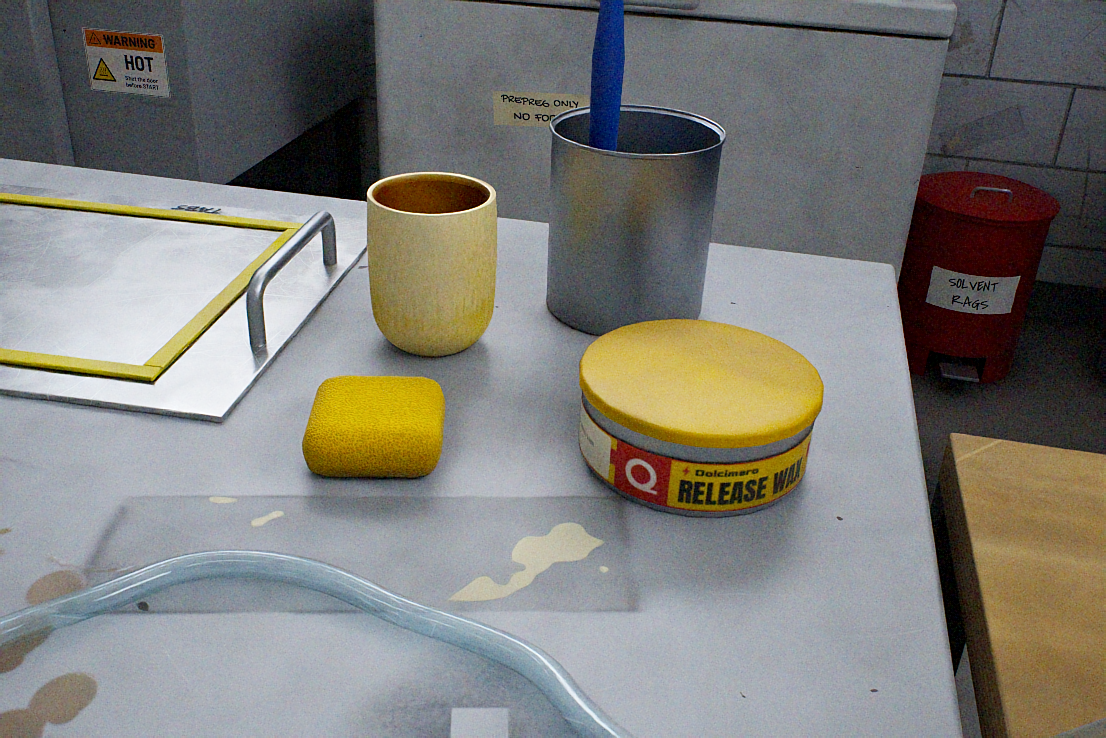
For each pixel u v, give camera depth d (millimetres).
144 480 502
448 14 2154
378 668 403
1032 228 2345
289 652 409
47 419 545
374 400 519
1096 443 2303
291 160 3123
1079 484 531
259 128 2373
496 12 2131
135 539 464
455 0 2139
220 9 2140
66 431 536
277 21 2385
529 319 667
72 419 546
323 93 2680
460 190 623
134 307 651
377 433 497
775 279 737
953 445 559
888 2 1967
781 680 406
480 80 2201
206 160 2169
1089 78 2567
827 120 2088
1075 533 495
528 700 392
